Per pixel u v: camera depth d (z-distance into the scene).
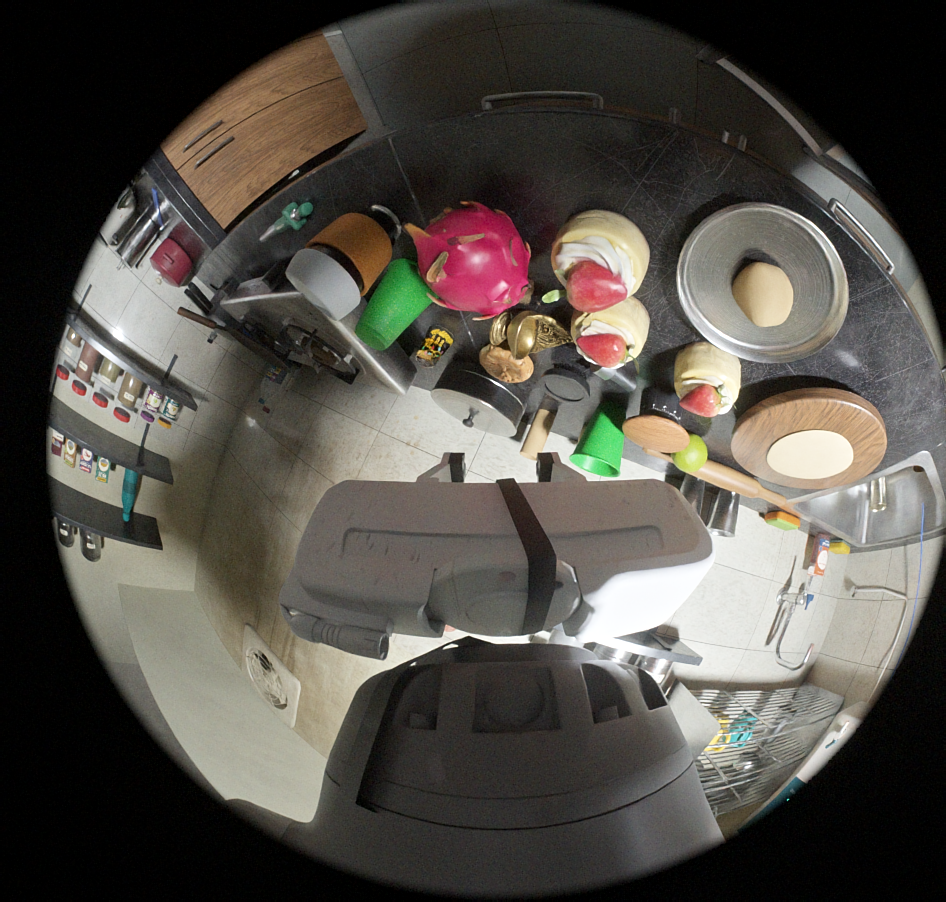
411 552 0.105
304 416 0.830
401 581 0.089
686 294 0.178
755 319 0.138
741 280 0.126
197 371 0.659
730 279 0.141
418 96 0.373
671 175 0.096
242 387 0.921
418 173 0.159
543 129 0.099
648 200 0.124
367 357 0.413
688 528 0.103
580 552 0.106
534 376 0.449
